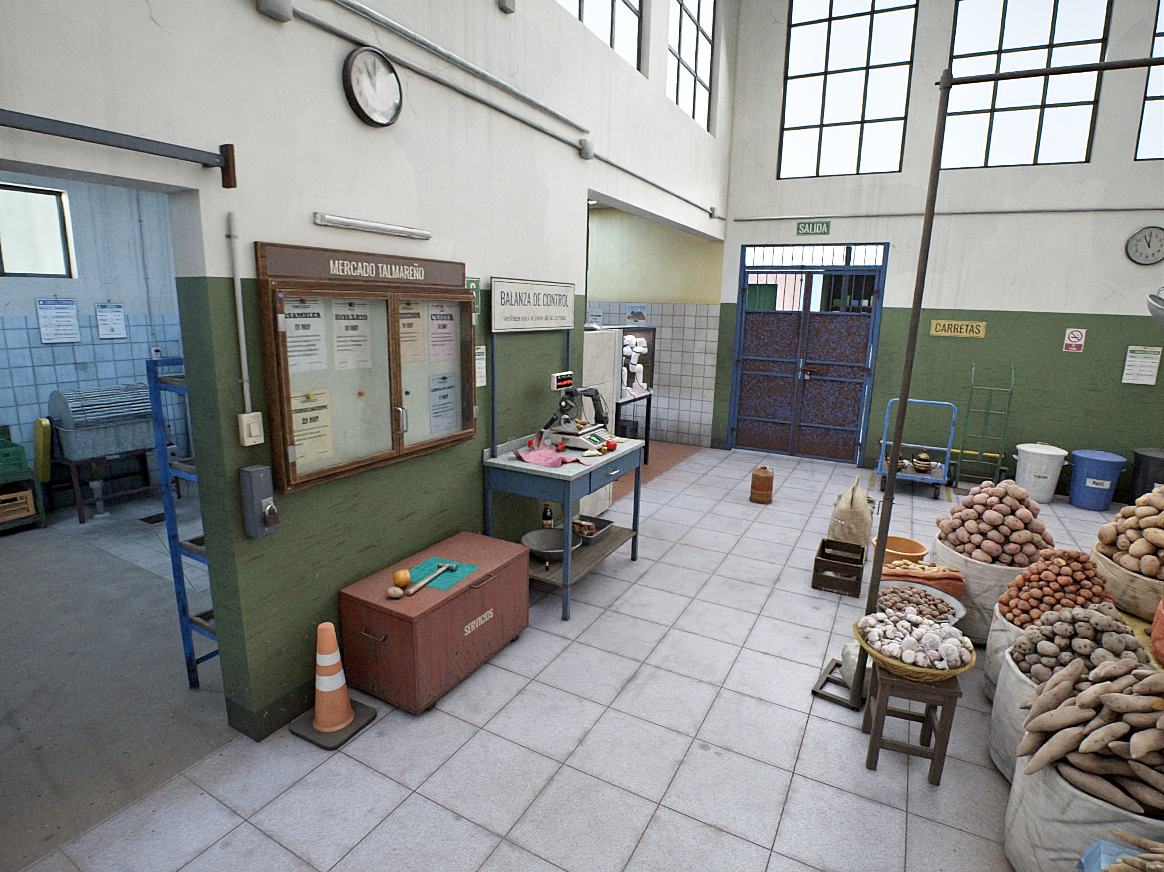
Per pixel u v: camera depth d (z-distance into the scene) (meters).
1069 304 5.687
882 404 6.653
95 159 1.672
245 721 2.400
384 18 2.443
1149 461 5.243
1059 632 2.126
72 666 2.820
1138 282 5.403
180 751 2.315
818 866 1.898
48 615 3.266
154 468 5.600
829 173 6.583
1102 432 5.733
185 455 5.842
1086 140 5.472
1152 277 5.347
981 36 5.710
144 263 5.297
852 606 3.632
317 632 2.586
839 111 6.426
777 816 2.094
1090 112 5.420
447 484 3.237
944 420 6.385
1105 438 5.729
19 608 3.325
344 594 2.614
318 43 2.239
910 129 6.063
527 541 3.766
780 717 2.621
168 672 2.811
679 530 4.832
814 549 4.500
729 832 2.026
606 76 4.200
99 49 1.640
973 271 6.023
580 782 2.237
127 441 4.853
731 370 7.403
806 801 2.161
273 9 2.013
